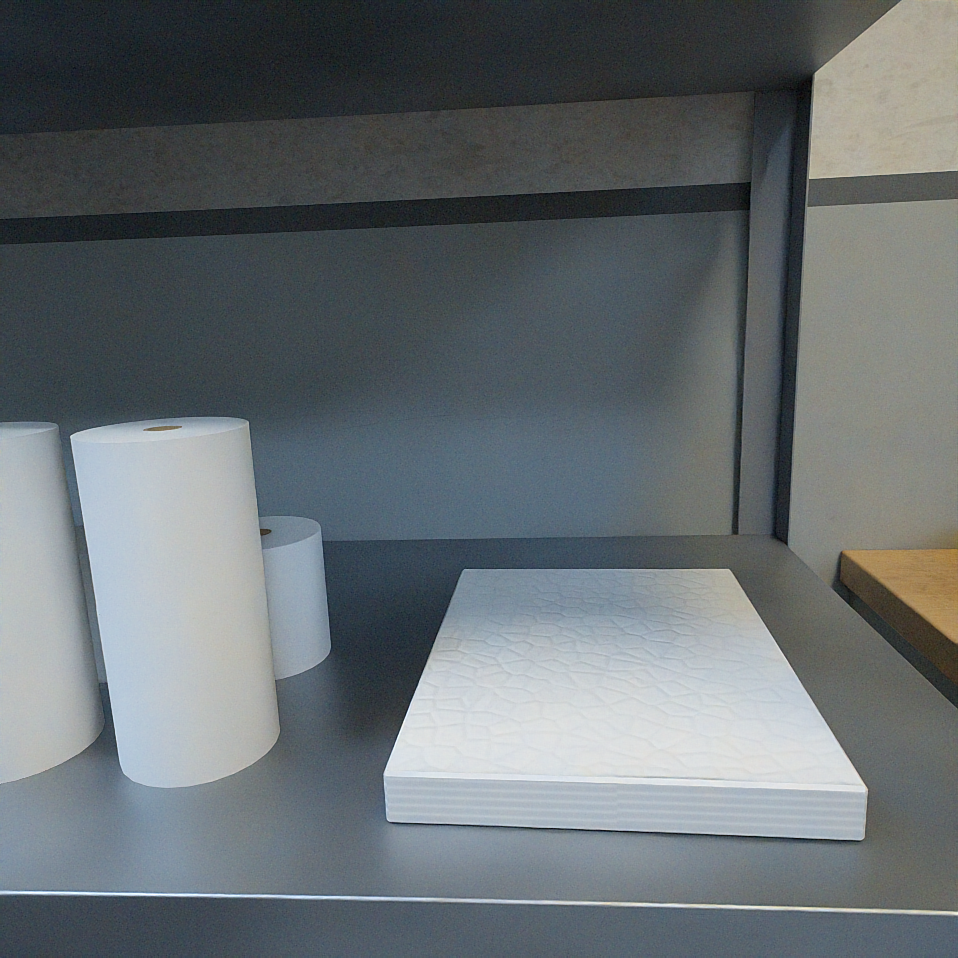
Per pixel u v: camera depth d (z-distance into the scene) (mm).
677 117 637
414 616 537
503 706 363
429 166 659
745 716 347
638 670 394
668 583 512
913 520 696
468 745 332
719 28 469
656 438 696
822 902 272
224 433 338
